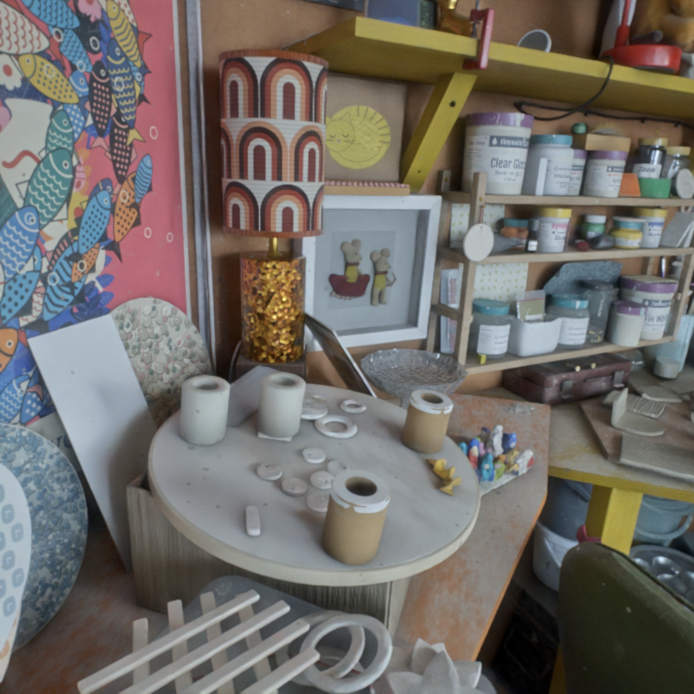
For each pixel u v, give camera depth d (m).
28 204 0.535
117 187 0.649
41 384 0.580
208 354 0.887
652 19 0.808
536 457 0.888
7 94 0.499
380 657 0.383
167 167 0.734
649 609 0.535
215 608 0.439
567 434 1.015
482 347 1.056
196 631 0.412
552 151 0.971
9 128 0.505
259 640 0.407
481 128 0.911
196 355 0.824
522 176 0.948
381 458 0.604
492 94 0.994
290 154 0.683
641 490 0.869
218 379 0.591
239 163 0.690
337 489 0.436
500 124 0.894
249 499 0.502
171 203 0.753
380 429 0.667
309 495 0.515
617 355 1.318
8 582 0.358
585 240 1.166
